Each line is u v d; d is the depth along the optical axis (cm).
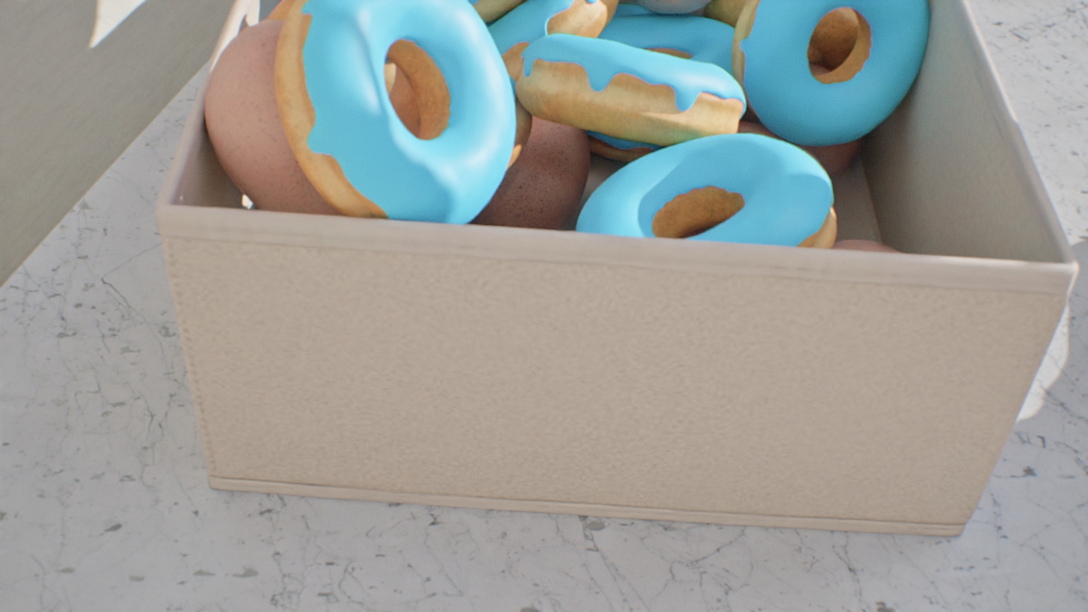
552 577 46.9
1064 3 80.4
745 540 48.6
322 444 46.4
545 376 43.0
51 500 48.0
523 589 46.5
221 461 47.5
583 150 57.5
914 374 42.2
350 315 41.2
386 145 37.4
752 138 45.2
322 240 38.6
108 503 48.1
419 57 41.9
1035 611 46.8
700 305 40.1
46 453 49.6
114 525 47.3
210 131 41.5
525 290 40.0
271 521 48.0
